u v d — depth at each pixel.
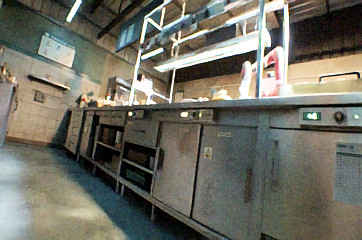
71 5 4.684
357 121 0.682
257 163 0.995
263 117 1.024
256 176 0.984
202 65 6.132
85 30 4.990
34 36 4.050
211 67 5.826
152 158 1.779
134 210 1.749
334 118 0.737
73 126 3.793
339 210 0.692
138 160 1.922
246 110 1.110
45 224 1.130
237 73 5.029
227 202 1.096
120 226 1.366
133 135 1.970
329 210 0.714
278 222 0.841
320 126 0.795
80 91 4.843
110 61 5.499
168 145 1.566
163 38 1.883
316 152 0.791
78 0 3.625
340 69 3.325
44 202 1.429
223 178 1.150
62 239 1.028
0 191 1.405
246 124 1.092
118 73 5.702
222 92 1.394
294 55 4.054
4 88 2.074
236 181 1.084
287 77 4.032
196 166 1.310
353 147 0.699
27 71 3.956
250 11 3.267
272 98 0.941
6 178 1.705
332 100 0.748
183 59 2.086
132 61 6.157
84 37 4.915
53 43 4.331
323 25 3.716
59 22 4.475
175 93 6.762
